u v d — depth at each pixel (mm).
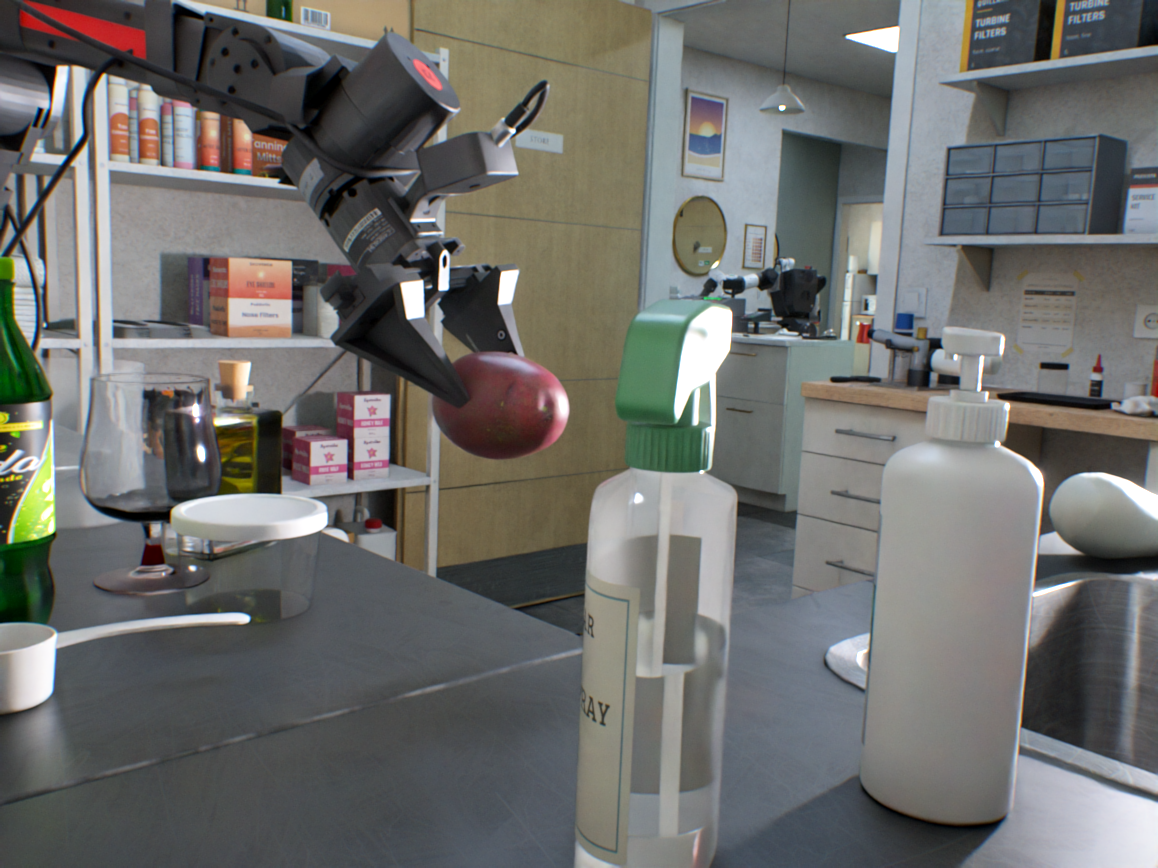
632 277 3916
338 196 679
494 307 714
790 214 10905
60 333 2608
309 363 3287
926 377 2790
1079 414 2348
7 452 620
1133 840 473
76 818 452
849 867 438
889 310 3225
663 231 4024
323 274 3281
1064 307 2849
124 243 2888
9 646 587
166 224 2954
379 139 662
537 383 643
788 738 561
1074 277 2826
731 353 5706
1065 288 2844
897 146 3176
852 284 14234
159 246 2949
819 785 509
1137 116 2694
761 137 8474
